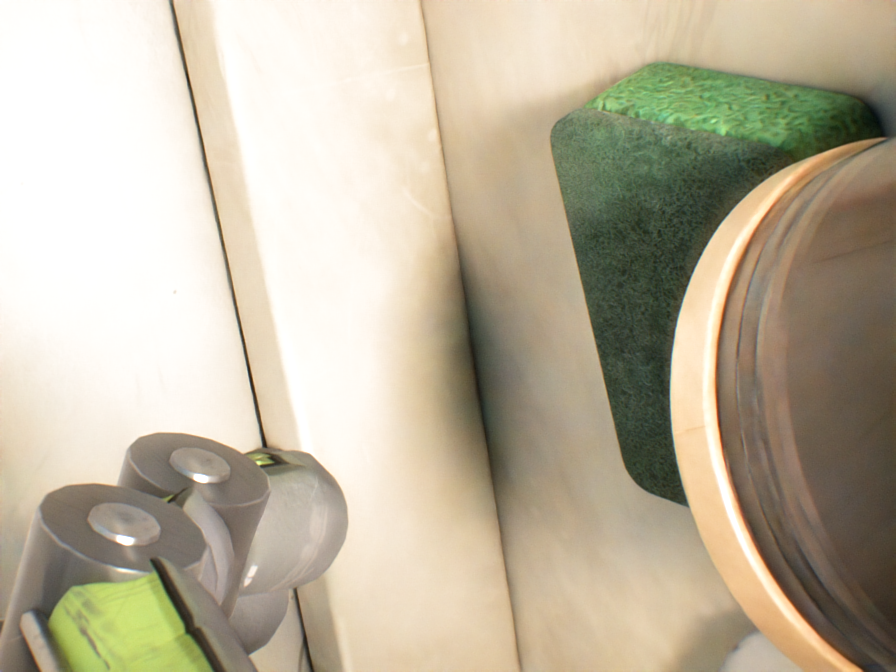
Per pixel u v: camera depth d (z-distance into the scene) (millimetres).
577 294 600
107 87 562
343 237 598
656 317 527
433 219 618
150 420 605
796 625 421
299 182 582
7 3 536
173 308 598
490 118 593
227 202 584
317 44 571
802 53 503
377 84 589
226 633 199
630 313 533
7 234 556
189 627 197
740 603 427
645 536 628
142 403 601
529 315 620
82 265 574
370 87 587
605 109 521
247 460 229
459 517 663
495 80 585
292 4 562
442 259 625
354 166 592
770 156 482
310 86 574
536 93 575
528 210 599
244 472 227
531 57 570
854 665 425
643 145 503
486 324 637
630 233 520
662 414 542
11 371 570
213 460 226
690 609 628
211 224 598
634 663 660
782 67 510
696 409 423
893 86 489
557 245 597
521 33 569
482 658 690
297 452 236
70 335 579
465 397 649
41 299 569
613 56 548
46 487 589
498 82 584
